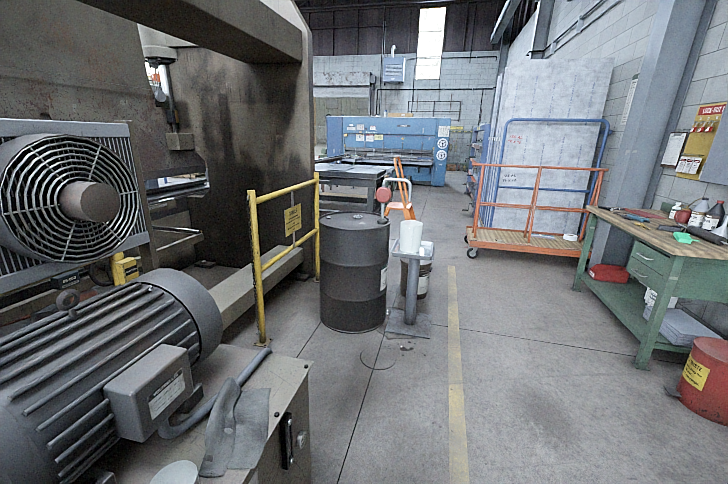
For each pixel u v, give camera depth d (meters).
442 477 1.534
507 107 4.581
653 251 2.279
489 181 5.316
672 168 3.065
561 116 4.451
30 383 0.619
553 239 4.393
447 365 2.273
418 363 2.284
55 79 2.381
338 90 15.474
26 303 1.552
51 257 0.806
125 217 0.982
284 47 2.585
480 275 3.757
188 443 0.862
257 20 2.206
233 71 3.101
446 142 9.709
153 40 3.115
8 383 0.614
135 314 0.850
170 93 3.297
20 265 0.777
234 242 3.676
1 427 0.574
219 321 1.046
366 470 1.555
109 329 0.786
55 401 0.641
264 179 3.354
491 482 1.519
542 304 3.143
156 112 3.207
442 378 2.150
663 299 2.145
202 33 2.137
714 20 2.774
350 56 14.991
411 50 14.441
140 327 0.834
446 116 14.746
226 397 0.954
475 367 2.262
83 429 0.674
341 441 1.695
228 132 3.298
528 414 1.894
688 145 2.876
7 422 0.581
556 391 2.072
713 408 1.878
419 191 9.232
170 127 3.383
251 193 2.097
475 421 1.836
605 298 2.869
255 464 0.810
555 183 4.647
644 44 3.740
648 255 2.327
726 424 1.865
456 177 12.552
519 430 1.790
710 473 1.602
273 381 1.079
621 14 4.343
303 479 1.241
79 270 2.569
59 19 2.374
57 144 0.762
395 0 14.039
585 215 4.514
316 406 1.905
